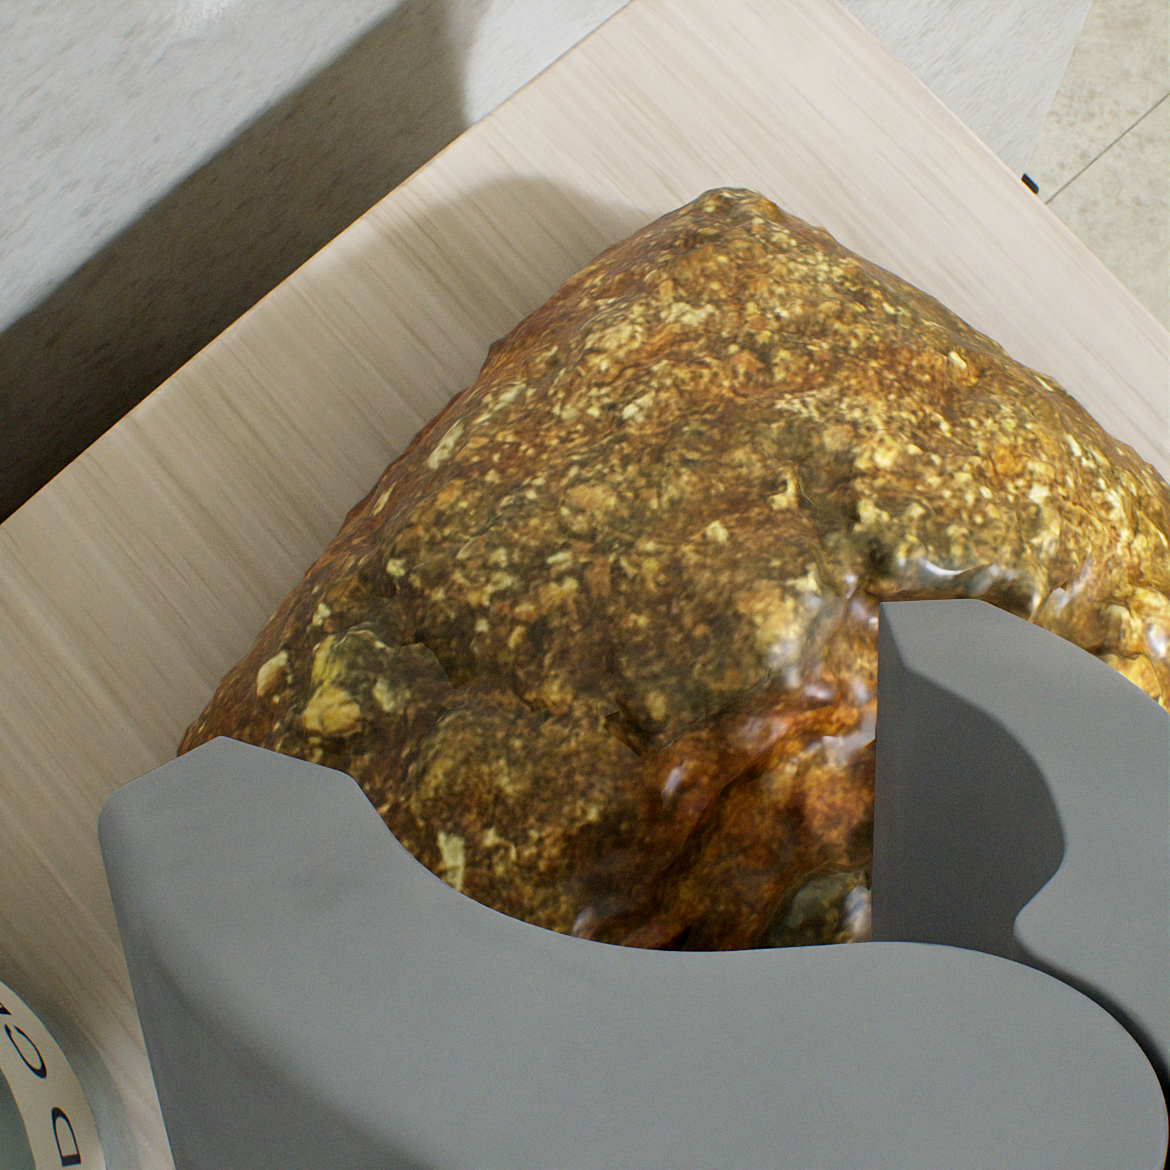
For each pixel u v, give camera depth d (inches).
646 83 15.61
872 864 10.91
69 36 15.08
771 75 15.60
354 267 15.34
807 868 11.08
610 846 11.01
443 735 11.32
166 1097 8.15
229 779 8.28
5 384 18.79
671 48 15.67
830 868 10.94
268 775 8.24
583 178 15.45
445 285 15.29
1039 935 6.61
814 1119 5.92
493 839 11.15
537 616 11.37
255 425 15.09
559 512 11.63
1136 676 11.73
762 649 10.88
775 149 15.46
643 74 15.63
